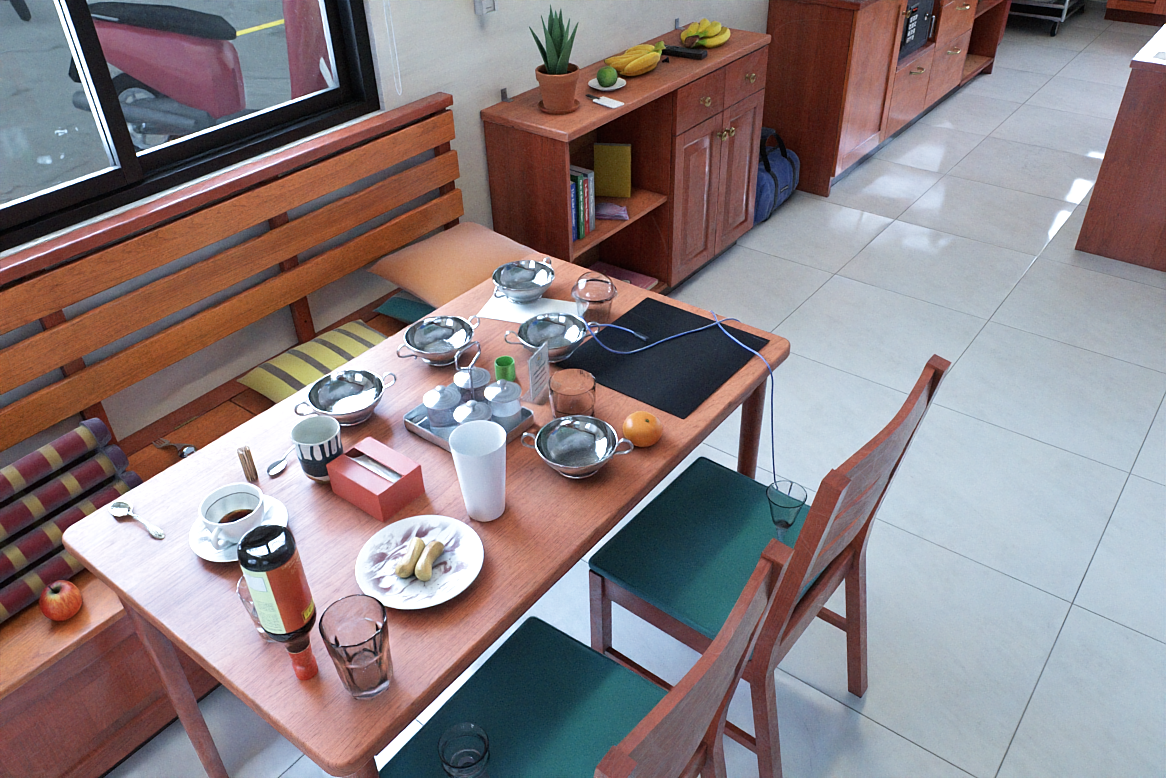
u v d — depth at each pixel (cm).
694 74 302.4
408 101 253.7
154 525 147.7
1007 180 431.3
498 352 187.5
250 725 204.3
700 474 200.2
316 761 115.5
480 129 280.2
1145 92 332.7
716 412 169.5
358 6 232.5
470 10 260.3
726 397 173.1
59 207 192.7
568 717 152.2
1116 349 315.6
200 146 216.2
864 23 381.2
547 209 280.8
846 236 389.0
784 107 412.1
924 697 205.9
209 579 139.0
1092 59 576.8
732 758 194.9
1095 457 270.4
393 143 248.1
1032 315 334.6
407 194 258.6
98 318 198.9
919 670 211.7
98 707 181.3
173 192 208.0
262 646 128.6
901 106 451.5
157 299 208.5
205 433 219.8
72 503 186.3
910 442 165.5
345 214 243.3
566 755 146.6
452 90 265.4
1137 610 224.2
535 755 146.8
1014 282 354.2
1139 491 258.2
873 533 247.5
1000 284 353.3
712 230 351.1
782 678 210.8
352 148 238.8
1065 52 589.9
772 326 332.9
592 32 306.9
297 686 123.1
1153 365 307.4
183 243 208.8
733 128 330.2
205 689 202.6
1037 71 560.2
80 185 194.6
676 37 334.9
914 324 331.6
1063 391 296.9
